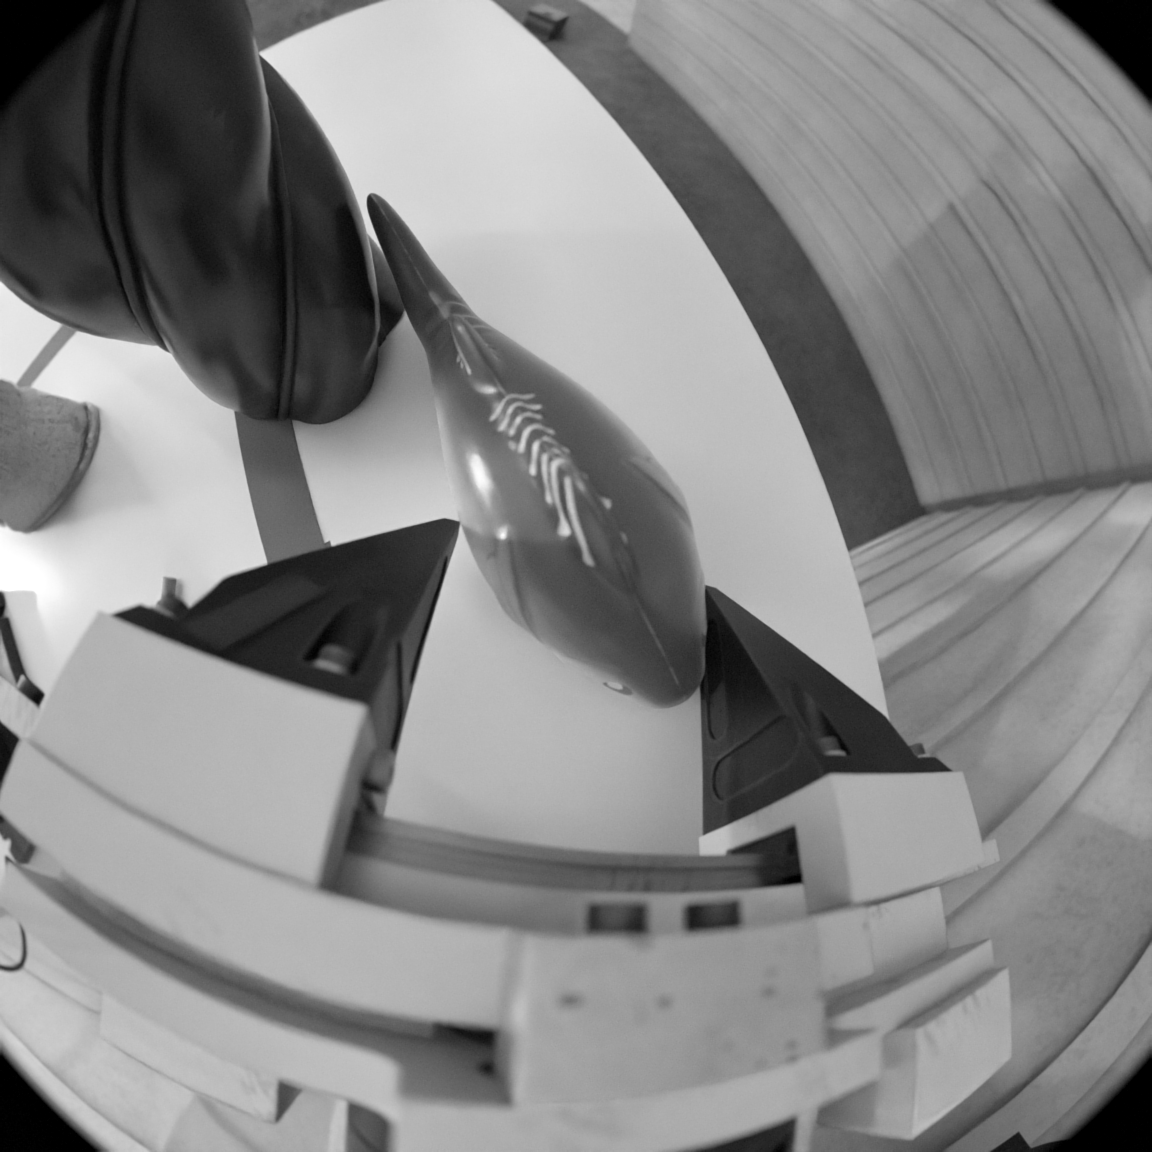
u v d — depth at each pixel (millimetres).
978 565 485
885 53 345
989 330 603
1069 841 102
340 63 128
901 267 746
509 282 134
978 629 347
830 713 75
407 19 129
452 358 88
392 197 132
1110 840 82
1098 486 476
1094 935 53
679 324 137
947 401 816
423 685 134
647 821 137
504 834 135
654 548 82
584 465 79
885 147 555
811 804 58
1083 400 446
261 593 56
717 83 831
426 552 85
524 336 135
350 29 127
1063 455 541
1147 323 232
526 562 83
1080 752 135
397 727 76
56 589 125
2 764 100
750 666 86
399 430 133
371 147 131
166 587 122
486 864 51
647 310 136
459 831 135
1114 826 85
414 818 134
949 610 426
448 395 89
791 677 84
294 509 131
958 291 630
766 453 138
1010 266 469
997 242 464
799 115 695
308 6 904
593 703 136
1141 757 98
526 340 135
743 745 82
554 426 80
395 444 133
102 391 125
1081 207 238
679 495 90
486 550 88
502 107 133
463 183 133
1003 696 235
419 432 133
